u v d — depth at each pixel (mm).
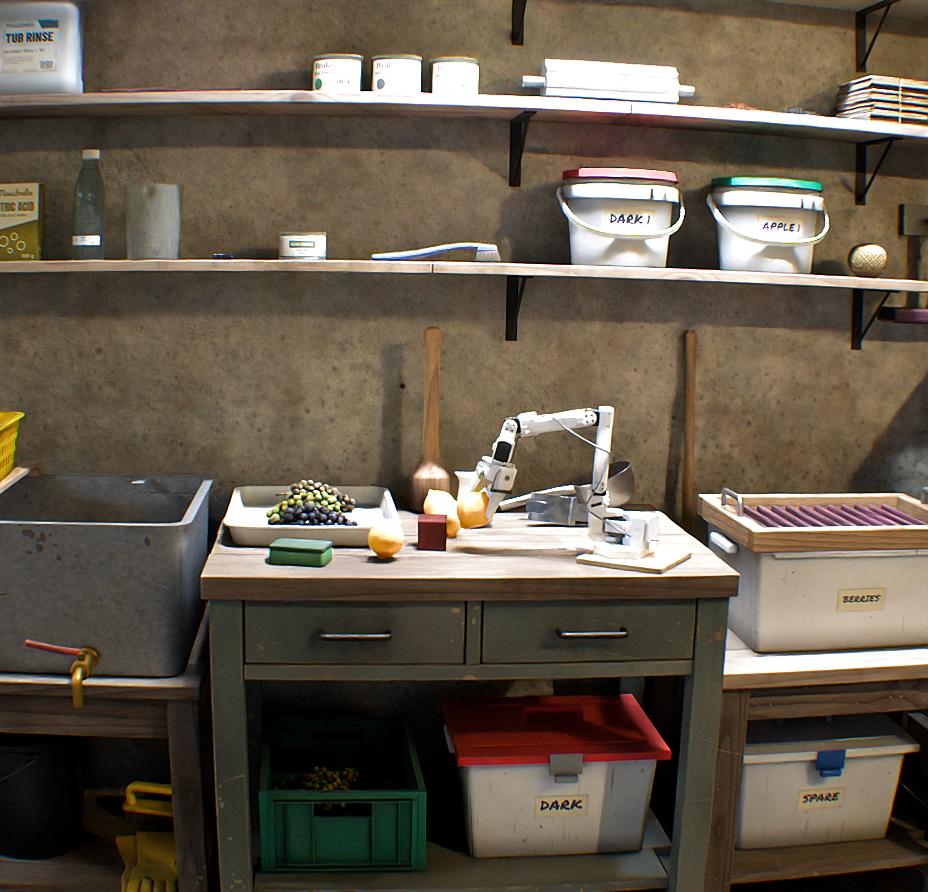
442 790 2724
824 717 2651
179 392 2677
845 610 2387
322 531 2299
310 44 2605
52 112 2454
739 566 2461
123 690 2168
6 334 2621
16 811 2358
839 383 2821
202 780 2233
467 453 2757
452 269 2461
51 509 2622
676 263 2747
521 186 2691
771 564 2352
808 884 2673
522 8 2557
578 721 2510
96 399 2660
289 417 2708
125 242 2622
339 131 2637
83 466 2676
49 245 2606
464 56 2641
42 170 2582
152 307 2647
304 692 2792
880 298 2804
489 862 2378
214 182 2625
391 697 2813
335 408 2715
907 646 2422
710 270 2701
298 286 2673
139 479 2588
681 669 2211
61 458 2669
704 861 2265
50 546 2152
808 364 2807
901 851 2469
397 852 2320
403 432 2737
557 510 2532
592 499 2241
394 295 2696
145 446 2685
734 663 2329
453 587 2119
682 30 2678
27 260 2473
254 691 2704
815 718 2646
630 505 2774
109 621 2186
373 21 2612
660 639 2199
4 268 2372
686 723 2245
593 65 2532
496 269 2470
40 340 2631
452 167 2671
